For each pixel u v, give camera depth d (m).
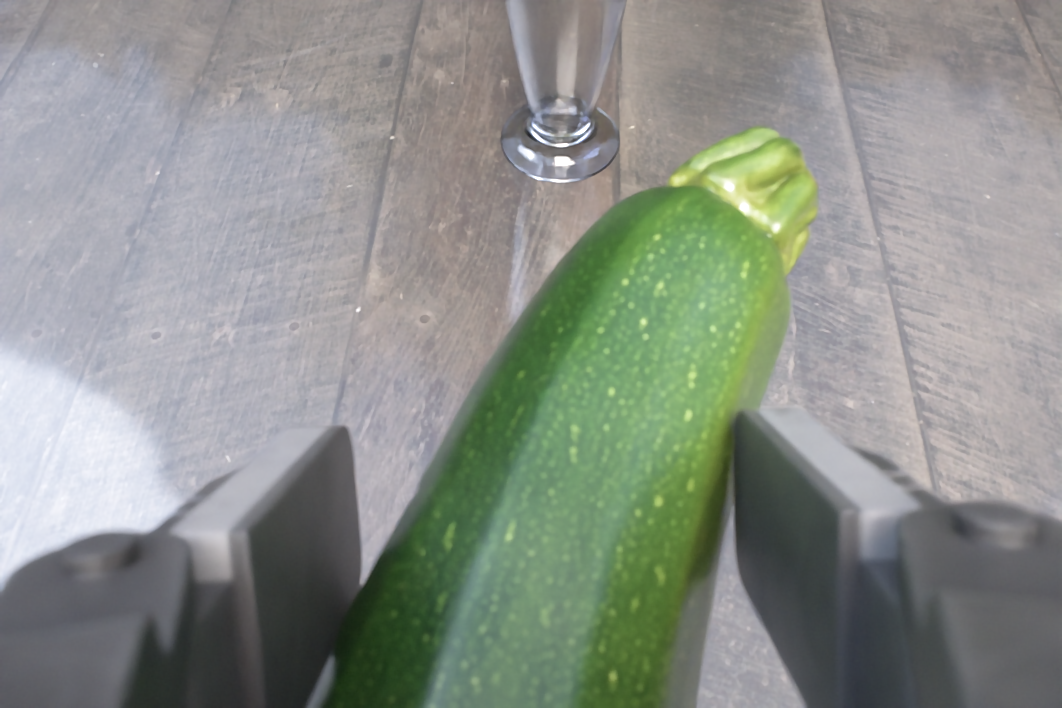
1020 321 0.404
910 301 0.411
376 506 0.357
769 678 0.317
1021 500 0.355
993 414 0.377
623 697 0.081
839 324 0.404
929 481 0.360
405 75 0.506
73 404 0.386
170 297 0.418
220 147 0.475
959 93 0.490
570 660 0.081
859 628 0.068
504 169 0.462
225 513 0.072
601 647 0.082
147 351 0.401
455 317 0.409
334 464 0.096
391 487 0.361
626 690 0.082
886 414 0.377
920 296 0.412
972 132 0.473
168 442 0.375
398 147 0.473
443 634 0.082
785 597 0.083
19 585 0.057
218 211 0.449
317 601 0.087
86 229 0.443
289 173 0.463
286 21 0.535
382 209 0.448
